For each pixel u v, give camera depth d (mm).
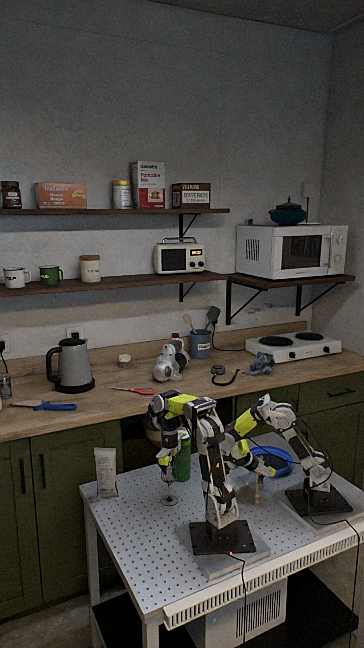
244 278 2410
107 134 2154
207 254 2518
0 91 1936
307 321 2929
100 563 1995
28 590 1868
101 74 2085
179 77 2236
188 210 2142
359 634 1655
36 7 1925
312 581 1848
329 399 2348
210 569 1242
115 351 2399
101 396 1975
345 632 1634
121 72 2119
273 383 2142
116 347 2396
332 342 2501
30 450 1750
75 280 2175
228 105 2374
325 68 2565
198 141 2349
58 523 1865
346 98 2498
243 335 2722
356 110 2445
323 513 1459
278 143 2547
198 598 1178
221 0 2104
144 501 1557
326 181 2691
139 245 2341
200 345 2433
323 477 1456
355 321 2602
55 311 2237
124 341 2427
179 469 1646
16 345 2196
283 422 1441
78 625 1923
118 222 2269
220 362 2404
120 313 2382
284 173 2607
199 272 2362
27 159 2035
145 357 2481
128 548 1344
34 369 2241
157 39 2154
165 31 2161
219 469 1277
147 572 1257
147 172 2125
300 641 1599
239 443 1520
